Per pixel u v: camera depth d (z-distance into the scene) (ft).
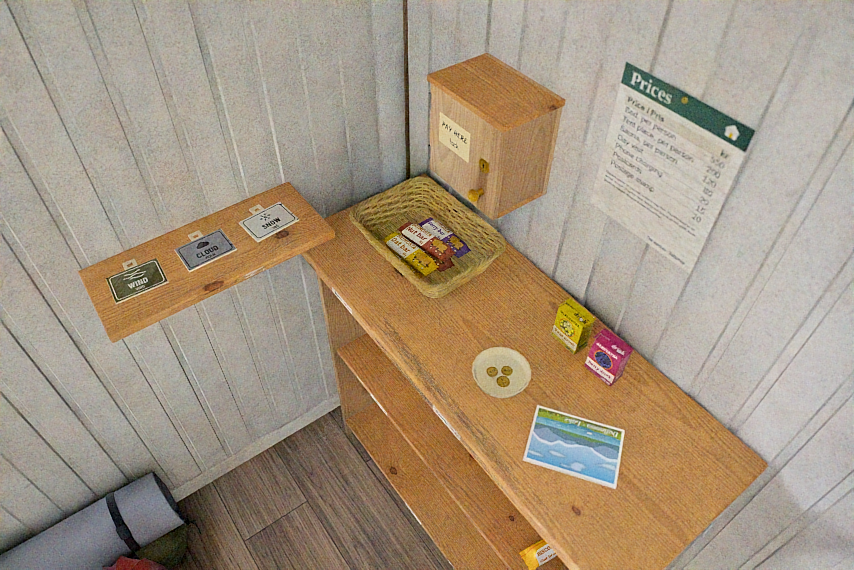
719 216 2.829
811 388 2.792
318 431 6.539
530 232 4.130
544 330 3.801
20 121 3.103
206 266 3.852
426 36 4.061
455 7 3.683
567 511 3.035
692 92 2.634
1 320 3.732
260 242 3.997
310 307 5.457
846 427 2.722
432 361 3.646
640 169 3.052
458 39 3.831
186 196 3.994
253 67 3.747
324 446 6.421
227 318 4.912
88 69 3.155
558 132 3.441
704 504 3.051
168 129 3.634
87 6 2.977
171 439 5.405
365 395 6.210
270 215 4.155
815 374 2.742
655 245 3.197
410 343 3.735
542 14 3.141
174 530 5.390
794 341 2.788
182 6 3.249
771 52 2.276
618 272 3.550
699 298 3.126
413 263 4.017
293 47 3.827
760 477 3.349
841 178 2.268
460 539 5.457
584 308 3.920
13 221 3.395
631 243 3.357
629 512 3.029
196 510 5.951
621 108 2.978
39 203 3.426
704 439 3.295
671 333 3.442
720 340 3.162
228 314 4.891
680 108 2.703
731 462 3.203
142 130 3.539
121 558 4.512
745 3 2.294
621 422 3.369
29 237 3.509
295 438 6.483
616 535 2.952
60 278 3.793
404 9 4.206
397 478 5.847
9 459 4.444
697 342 3.273
